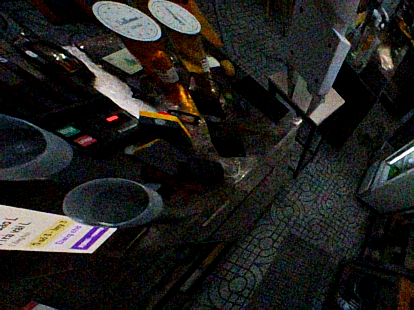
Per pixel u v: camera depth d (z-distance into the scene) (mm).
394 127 2922
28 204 263
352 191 1888
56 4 967
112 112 328
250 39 1690
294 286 1248
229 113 484
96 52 357
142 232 318
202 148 420
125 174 332
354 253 1655
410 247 1061
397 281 803
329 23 201
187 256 640
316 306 1303
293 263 1298
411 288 804
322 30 209
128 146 345
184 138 378
